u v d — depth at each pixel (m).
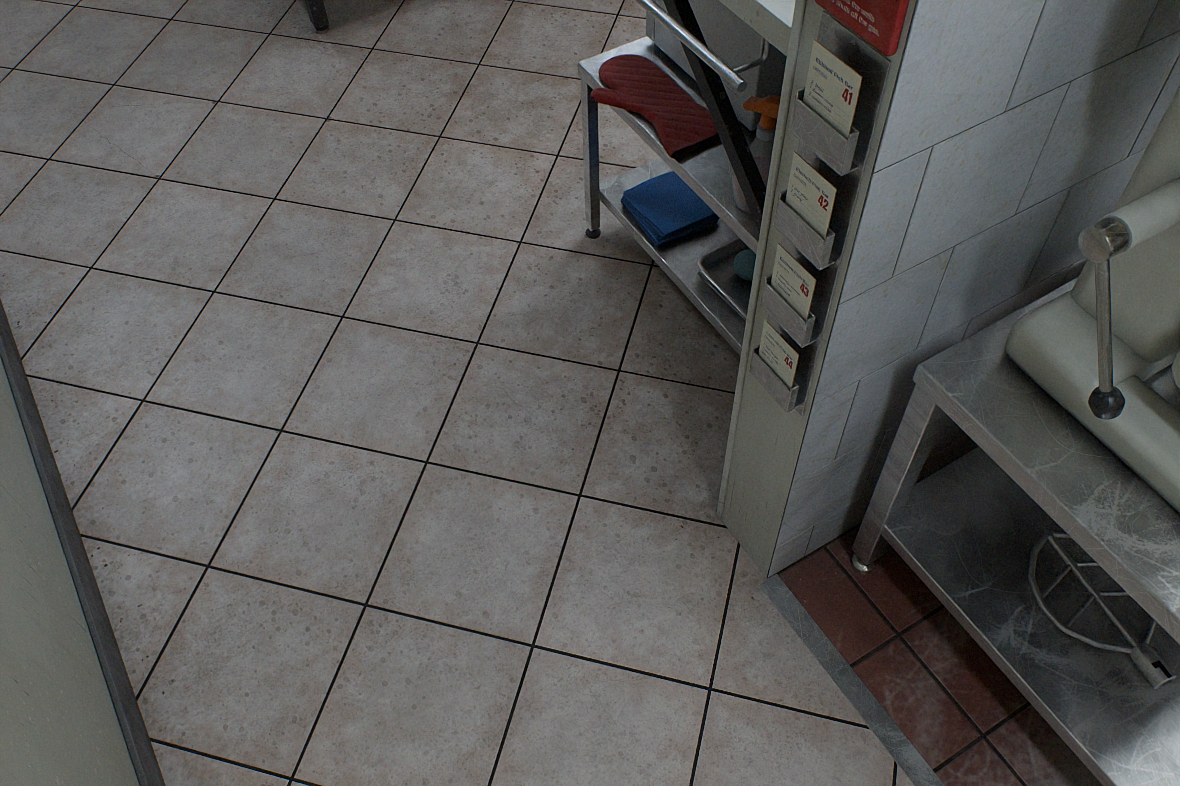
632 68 1.907
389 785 1.579
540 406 2.011
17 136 2.543
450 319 2.152
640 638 1.717
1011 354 1.329
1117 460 1.254
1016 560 1.593
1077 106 1.174
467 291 2.200
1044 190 1.283
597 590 1.771
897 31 0.910
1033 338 1.287
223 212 2.363
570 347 2.101
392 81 2.650
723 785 1.570
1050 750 1.593
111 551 1.834
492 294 2.193
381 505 1.882
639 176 2.219
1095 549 1.198
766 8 1.233
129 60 2.726
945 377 1.335
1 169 2.469
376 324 2.150
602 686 1.668
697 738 1.614
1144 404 1.230
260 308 2.181
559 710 1.645
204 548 1.834
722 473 1.911
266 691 1.673
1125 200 1.177
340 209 2.363
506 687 1.670
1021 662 1.494
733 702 1.648
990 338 1.374
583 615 1.744
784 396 1.367
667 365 2.068
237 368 2.083
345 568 1.806
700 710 1.641
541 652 1.705
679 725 1.627
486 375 2.061
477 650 1.709
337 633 1.732
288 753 1.611
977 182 1.173
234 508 1.884
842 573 1.782
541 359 2.083
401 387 2.046
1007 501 1.657
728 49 1.738
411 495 1.895
